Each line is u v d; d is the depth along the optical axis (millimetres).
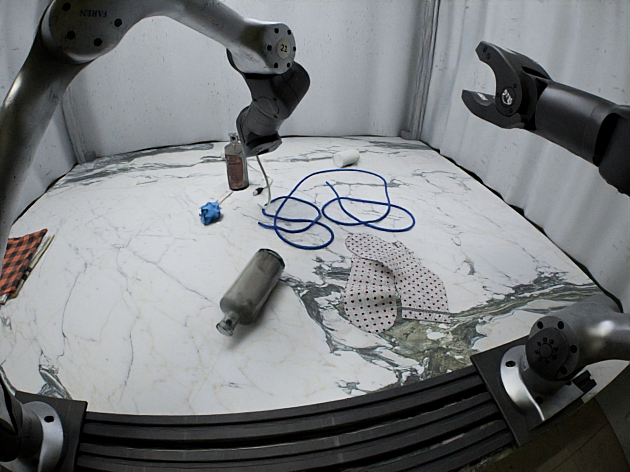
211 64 936
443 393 289
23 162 138
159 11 181
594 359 179
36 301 389
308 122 1148
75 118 877
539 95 226
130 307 411
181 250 537
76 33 124
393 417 286
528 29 541
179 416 258
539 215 652
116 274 469
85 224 601
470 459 222
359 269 502
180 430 249
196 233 585
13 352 294
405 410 279
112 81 864
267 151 572
